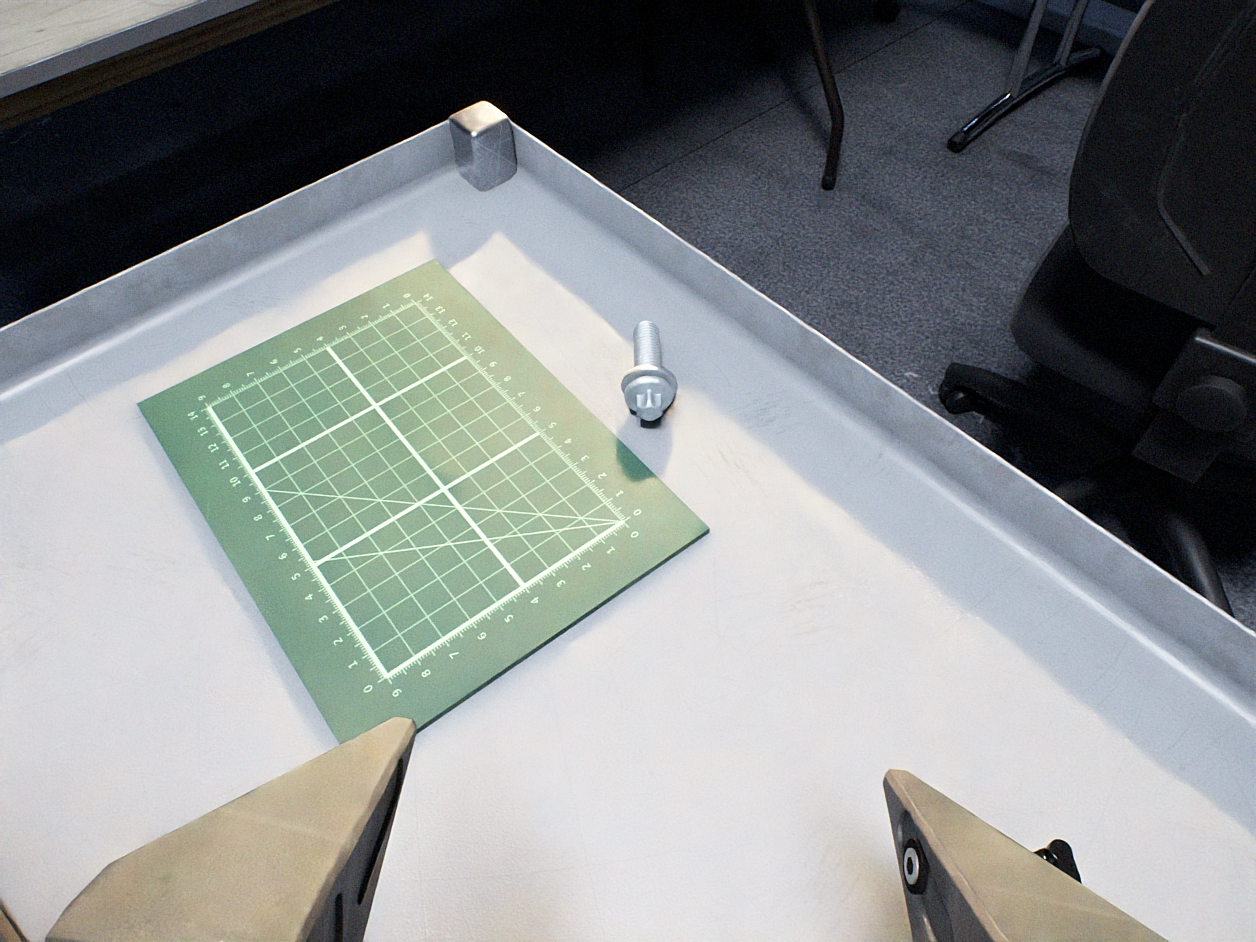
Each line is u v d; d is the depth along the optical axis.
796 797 0.251
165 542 0.312
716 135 2.016
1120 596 0.277
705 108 2.083
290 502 0.316
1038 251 1.737
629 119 2.069
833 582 0.291
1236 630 0.250
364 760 0.139
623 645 0.281
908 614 0.283
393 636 0.283
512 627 0.283
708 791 0.253
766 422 0.333
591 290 0.380
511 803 0.253
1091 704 0.263
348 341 0.363
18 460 0.337
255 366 0.357
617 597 0.291
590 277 0.385
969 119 2.012
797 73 2.156
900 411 0.310
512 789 0.255
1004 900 0.120
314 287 0.389
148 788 0.260
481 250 0.399
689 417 0.336
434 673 0.275
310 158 2.029
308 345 0.363
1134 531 1.351
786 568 0.295
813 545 0.300
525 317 0.372
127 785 0.261
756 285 1.713
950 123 2.006
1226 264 0.763
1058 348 0.992
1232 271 0.762
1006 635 0.277
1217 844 0.239
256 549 0.305
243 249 0.388
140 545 0.311
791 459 0.322
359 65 2.265
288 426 0.337
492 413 0.337
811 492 0.313
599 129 2.050
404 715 0.267
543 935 0.232
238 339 0.371
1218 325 0.788
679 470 0.321
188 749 0.266
